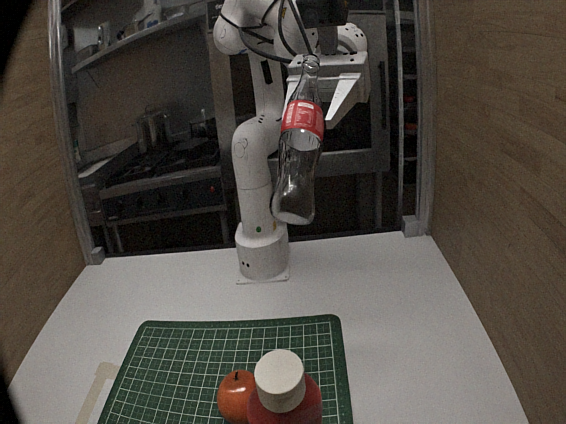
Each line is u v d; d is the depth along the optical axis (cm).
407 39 181.0
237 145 60.2
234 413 36.5
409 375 44.2
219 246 84.6
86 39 165.6
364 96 40.9
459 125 55.0
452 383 40.9
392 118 178.5
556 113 25.2
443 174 66.1
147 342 54.0
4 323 39.4
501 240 42.5
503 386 37.2
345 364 47.9
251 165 61.3
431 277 63.3
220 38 53.1
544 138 28.6
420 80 65.7
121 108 189.2
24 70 46.1
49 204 62.9
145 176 141.1
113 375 46.5
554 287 27.9
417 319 54.0
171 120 195.7
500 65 36.5
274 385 25.6
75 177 72.7
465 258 57.0
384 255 72.6
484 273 48.8
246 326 57.3
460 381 40.8
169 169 140.5
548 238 29.5
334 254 75.4
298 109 33.2
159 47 176.5
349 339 52.7
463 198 56.6
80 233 77.3
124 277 74.4
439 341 48.6
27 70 47.4
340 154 133.9
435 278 62.8
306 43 47.4
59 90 61.2
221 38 53.0
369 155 134.3
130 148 178.6
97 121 190.5
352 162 135.3
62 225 69.2
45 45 53.5
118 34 160.4
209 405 42.7
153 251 85.7
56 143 65.5
